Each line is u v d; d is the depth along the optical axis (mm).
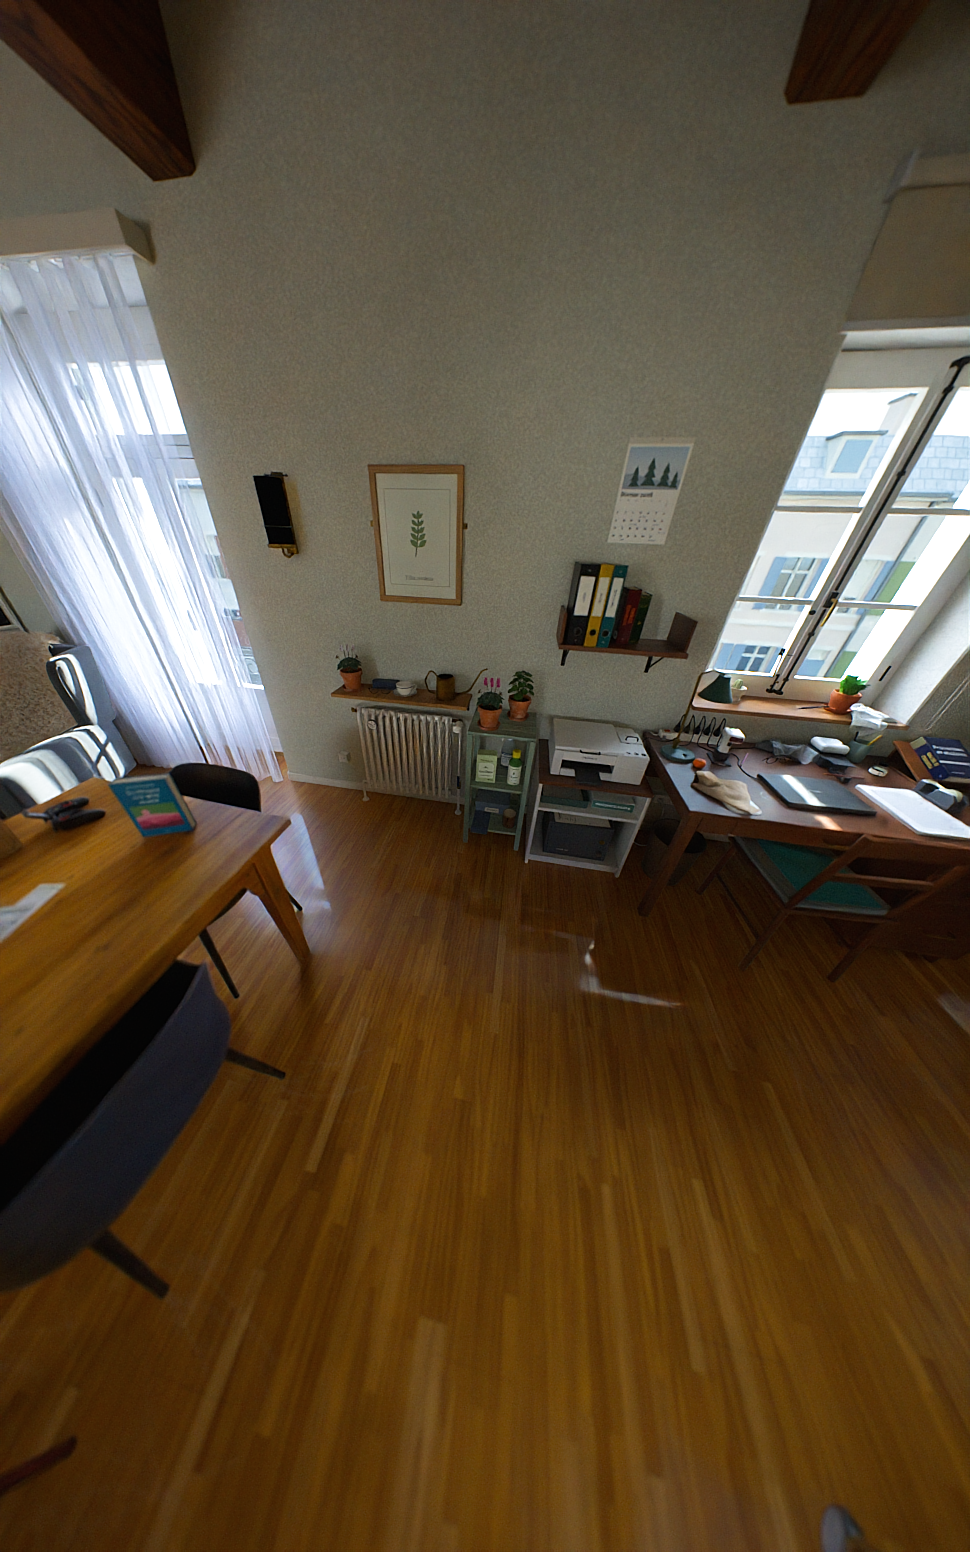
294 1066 1221
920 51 873
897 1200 1008
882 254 1023
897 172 951
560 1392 764
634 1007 1412
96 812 1170
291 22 1004
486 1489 683
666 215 1063
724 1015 1398
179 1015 688
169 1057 692
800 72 883
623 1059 1267
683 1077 1229
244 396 1479
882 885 1207
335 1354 792
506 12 940
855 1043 1331
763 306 1120
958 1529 667
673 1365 793
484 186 1094
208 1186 990
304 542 1746
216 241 1257
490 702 1661
